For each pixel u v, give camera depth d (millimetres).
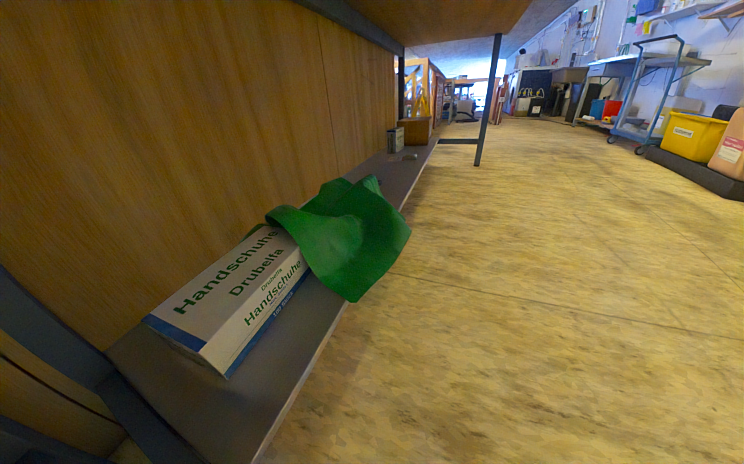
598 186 1099
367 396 395
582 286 554
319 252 375
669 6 1499
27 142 209
